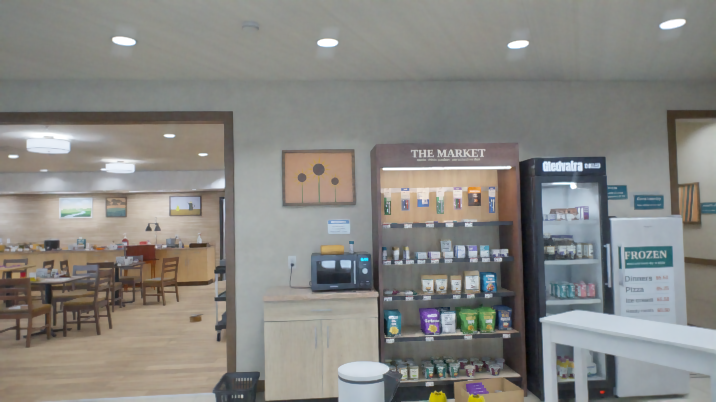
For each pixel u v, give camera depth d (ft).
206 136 23.321
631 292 12.682
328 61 12.721
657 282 12.751
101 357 17.911
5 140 23.221
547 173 12.706
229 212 14.021
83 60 12.234
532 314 12.958
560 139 14.988
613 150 15.116
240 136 14.185
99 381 15.160
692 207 19.590
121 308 28.351
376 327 12.584
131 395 13.855
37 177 36.669
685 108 15.370
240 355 13.938
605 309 12.694
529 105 14.949
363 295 12.491
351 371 9.260
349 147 14.437
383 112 14.563
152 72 13.321
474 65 13.321
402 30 10.738
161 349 18.871
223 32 10.631
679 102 15.361
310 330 12.442
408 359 13.738
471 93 14.812
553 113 15.002
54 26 10.117
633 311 12.666
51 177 36.752
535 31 10.964
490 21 10.349
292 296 12.341
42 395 14.022
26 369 16.613
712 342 8.818
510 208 13.730
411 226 13.295
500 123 14.850
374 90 14.567
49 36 10.643
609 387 12.603
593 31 11.040
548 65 13.464
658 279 12.757
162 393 13.960
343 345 12.496
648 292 12.720
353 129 14.468
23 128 20.493
